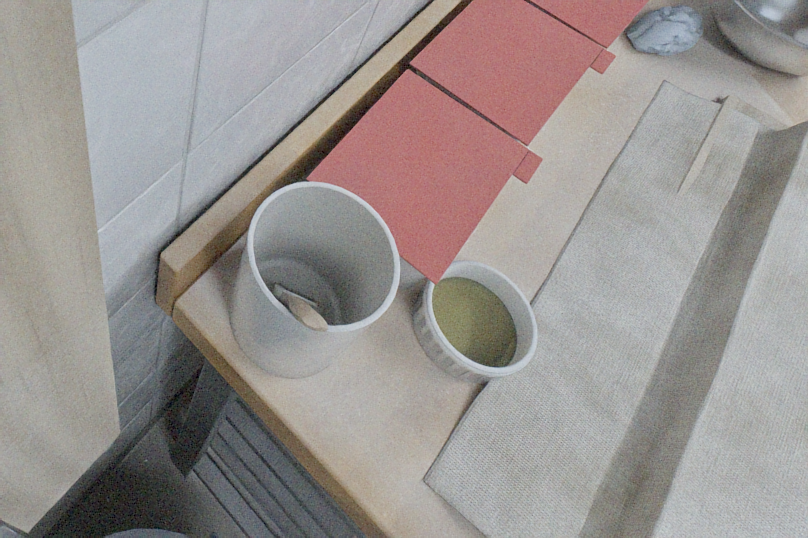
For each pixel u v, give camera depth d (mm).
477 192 600
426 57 700
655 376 564
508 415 544
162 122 404
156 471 1253
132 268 544
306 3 467
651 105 767
